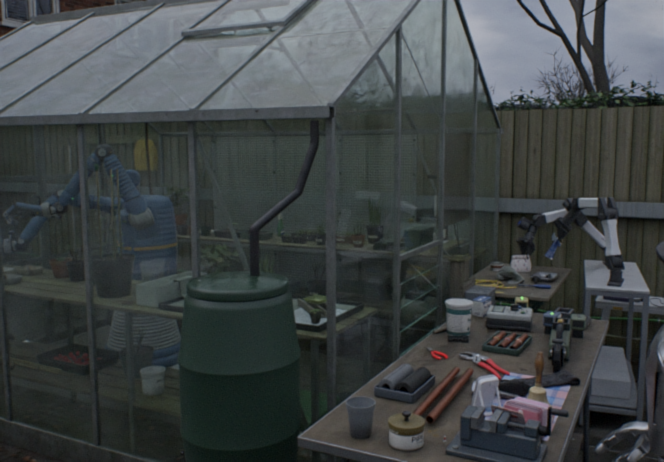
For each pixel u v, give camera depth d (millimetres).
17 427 3236
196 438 2062
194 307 2041
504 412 1506
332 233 2297
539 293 3324
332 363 2358
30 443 3203
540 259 4830
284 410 2096
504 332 2383
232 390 2004
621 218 4539
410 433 1494
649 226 4466
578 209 3742
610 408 3396
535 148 4752
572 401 1797
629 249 4543
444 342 2349
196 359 2031
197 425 2054
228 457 2033
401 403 1785
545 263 4812
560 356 2043
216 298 2006
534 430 1429
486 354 2210
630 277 3609
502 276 3672
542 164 4747
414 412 1651
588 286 3374
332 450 1537
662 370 1275
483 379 1699
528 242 3854
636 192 4479
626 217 4521
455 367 1993
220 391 2006
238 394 2007
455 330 2404
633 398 3489
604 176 4563
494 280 3582
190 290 2068
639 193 4469
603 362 3776
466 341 2342
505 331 2489
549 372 2031
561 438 1567
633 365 4465
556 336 2145
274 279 2155
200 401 2035
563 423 1653
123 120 2626
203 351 2016
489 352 2232
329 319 2343
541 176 4761
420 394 1826
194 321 2040
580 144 4607
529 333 2462
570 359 2156
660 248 1374
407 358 2169
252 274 2169
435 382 1945
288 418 2117
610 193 4553
